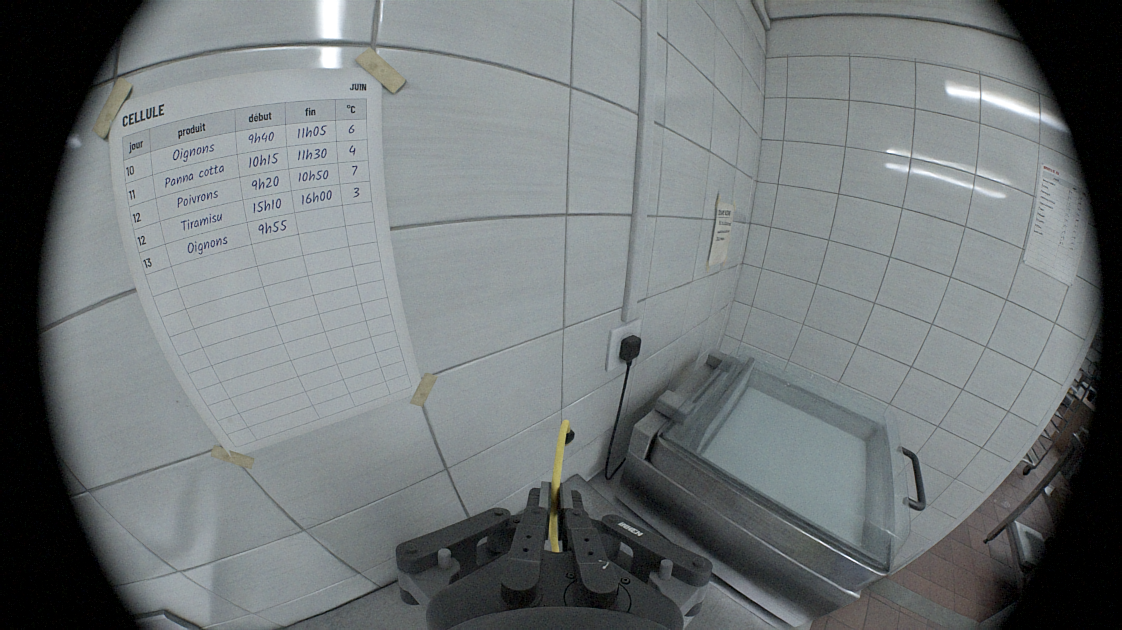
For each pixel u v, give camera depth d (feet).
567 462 1.712
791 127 2.090
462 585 0.213
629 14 0.826
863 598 1.769
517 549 0.273
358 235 0.584
